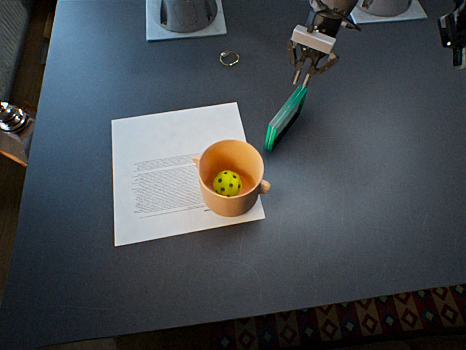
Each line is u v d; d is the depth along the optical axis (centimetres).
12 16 181.8
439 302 139.0
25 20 192.9
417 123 94.6
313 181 85.5
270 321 134.9
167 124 93.3
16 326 68.8
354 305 138.1
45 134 91.2
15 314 69.8
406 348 96.8
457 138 92.4
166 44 108.2
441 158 89.2
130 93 98.4
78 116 94.2
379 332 133.3
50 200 82.0
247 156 76.9
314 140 91.4
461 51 61.1
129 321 69.5
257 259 75.9
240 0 119.2
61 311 70.2
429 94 99.8
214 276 74.0
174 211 81.1
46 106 95.7
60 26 111.8
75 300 71.2
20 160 119.8
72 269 74.3
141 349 129.9
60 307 70.5
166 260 75.5
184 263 75.3
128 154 88.5
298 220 80.4
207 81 101.0
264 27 112.6
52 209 80.9
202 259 75.7
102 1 118.2
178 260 75.6
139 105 96.3
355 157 89.0
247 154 76.1
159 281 73.4
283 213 81.2
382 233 79.2
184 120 94.0
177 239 77.8
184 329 133.6
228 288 72.9
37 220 79.6
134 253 76.2
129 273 74.1
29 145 116.7
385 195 83.9
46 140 90.3
